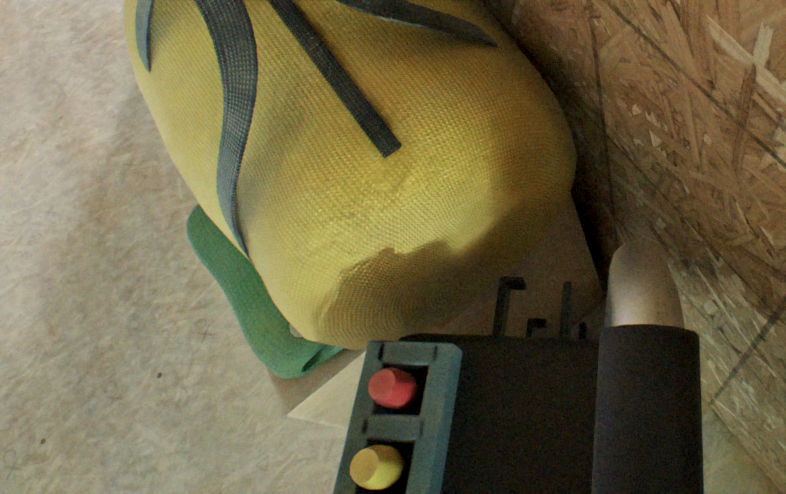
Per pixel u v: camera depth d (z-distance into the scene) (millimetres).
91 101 1358
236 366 1060
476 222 468
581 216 937
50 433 1017
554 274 845
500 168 469
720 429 983
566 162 549
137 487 972
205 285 1135
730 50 314
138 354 1077
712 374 832
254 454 990
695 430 194
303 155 433
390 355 399
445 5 537
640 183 582
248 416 1019
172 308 1116
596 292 1030
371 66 463
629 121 504
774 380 604
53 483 979
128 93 1366
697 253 565
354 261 423
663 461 184
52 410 1035
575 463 386
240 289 612
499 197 474
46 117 1341
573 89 579
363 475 349
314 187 419
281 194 433
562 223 749
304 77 460
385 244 427
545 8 509
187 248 1172
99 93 1369
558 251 800
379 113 439
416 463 366
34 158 1289
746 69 312
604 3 407
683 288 684
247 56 417
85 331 1099
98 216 1214
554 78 610
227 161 433
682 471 185
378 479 352
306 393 596
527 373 414
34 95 1373
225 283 624
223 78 421
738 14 290
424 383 413
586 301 1027
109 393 1045
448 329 720
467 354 421
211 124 483
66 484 978
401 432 375
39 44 1448
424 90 455
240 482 970
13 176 1269
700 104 379
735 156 382
